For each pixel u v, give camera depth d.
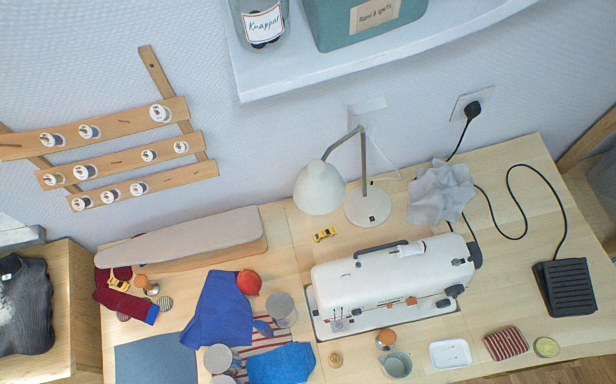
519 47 0.890
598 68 1.029
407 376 0.999
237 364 1.014
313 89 0.853
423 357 1.009
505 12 0.572
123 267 1.186
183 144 0.844
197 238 1.083
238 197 1.174
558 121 1.171
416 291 0.875
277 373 1.034
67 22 0.655
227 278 1.142
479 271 1.059
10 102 0.761
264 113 0.888
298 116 0.918
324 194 0.715
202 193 1.120
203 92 0.802
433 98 0.957
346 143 1.045
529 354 0.979
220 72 0.768
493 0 0.567
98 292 1.182
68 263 1.140
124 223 1.182
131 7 0.644
